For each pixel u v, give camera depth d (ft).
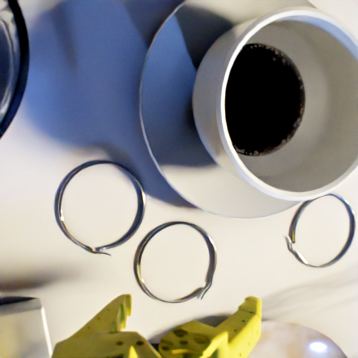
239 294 1.155
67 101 0.984
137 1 0.992
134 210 1.055
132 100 1.020
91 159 1.014
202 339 0.719
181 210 1.085
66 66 0.973
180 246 1.096
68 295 1.041
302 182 0.944
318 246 1.198
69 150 0.999
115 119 1.016
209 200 1.041
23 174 0.980
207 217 1.104
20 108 0.960
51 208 1.005
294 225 1.163
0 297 1.001
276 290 1.182
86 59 0.982
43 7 0.942
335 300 1.238
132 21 0.996
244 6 1.012
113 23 0.986
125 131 1.025
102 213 1.037
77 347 0.741
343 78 0.970
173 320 1.118
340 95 0.992
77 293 1.046
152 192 1.060
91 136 1.007
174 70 0.996
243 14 1.020
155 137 0.989
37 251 1.010
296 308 1.207
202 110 0.888
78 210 1.022
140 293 1.086
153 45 0.952
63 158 0.998
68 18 0.959
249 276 1.156
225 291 1.144
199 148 1.045
